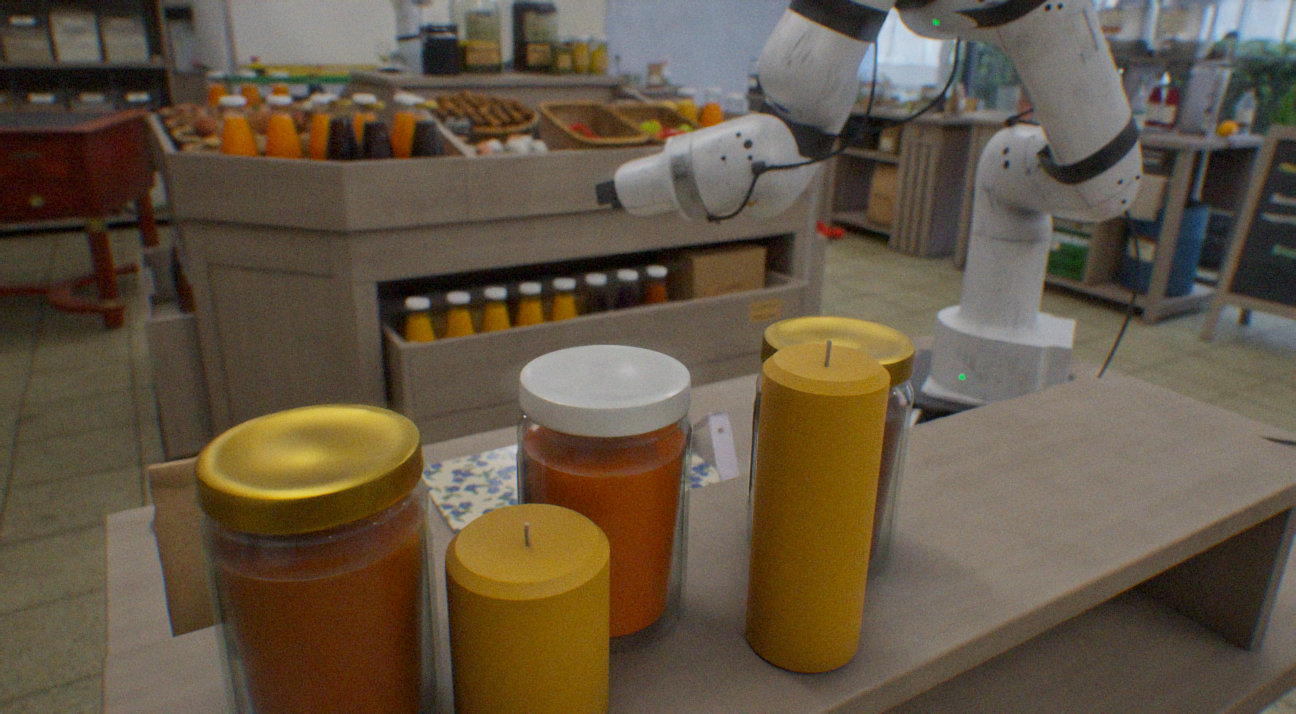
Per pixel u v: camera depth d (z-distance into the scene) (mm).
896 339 419
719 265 2564
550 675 305
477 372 2126
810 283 3134
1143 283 3926
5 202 3180
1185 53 3840
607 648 329
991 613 406
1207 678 574
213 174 1992
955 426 601
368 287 2028
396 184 1981
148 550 682
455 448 859
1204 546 491
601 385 357
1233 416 981
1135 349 3495
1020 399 649
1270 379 3217
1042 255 896
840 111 793
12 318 3509
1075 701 551
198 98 5078
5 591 1853
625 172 787
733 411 960
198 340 2218
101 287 3348
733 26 7152
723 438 780
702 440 890
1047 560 449
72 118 3486
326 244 1993
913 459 553
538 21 2916
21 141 3130
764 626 366
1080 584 430
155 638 586
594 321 2258
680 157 767
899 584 426
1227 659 592
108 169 3371
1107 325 3783
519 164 2120
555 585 296
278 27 4971
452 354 2078
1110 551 458
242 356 2156
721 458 775
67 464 2382
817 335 422
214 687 349
